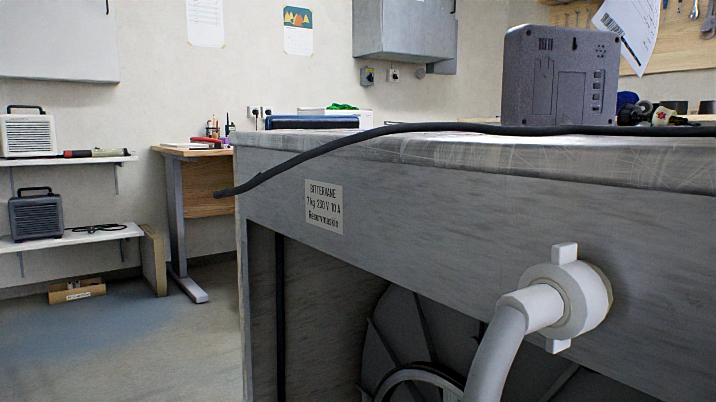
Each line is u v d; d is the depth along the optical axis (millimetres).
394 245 364
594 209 231
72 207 2436
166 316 2111
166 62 2608
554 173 240
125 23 2470
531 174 252
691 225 197
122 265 2608
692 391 203
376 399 609
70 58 2251
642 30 507
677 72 3138
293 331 712
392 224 364
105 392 1518
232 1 2773
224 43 2777
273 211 546
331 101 3245
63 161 2135
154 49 2565
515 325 200
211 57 2744
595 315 215
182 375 1617
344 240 424
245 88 2883
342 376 778
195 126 2740
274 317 690
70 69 2256
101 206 2512
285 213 520
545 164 244
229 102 2837
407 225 349
